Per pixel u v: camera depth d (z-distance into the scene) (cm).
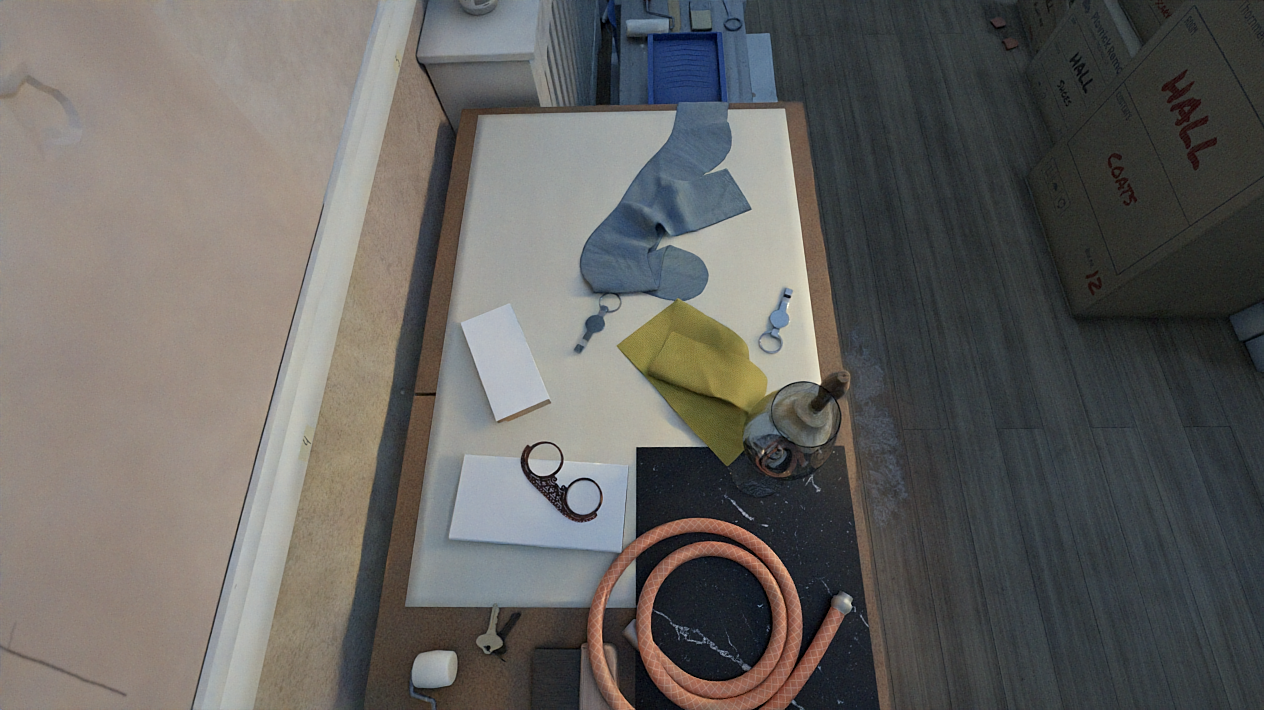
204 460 41.8
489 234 78.1
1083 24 160.3
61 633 31.3
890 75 188.1
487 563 61.5
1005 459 137.7
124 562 35.3
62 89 31.7
